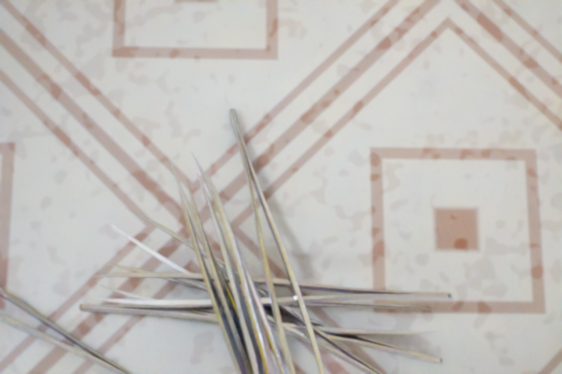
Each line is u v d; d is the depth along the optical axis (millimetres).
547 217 523
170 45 535
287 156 524
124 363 498
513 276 515
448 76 538
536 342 508
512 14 547
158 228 513
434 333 507
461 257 516
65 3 538
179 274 490
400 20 544
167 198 517
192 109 528
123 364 498
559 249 519
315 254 514
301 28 540
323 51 538
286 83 533
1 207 513
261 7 542
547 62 542
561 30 546
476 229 520
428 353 505
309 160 524
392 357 504
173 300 487
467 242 518
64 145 521
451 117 533
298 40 539
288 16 542
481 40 543
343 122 530
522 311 511
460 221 520
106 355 498
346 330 496
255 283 491
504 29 545
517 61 541
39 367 496
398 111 532
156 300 487
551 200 525
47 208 513
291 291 509
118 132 524
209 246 477
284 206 518
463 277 514
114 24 537
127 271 508
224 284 480
